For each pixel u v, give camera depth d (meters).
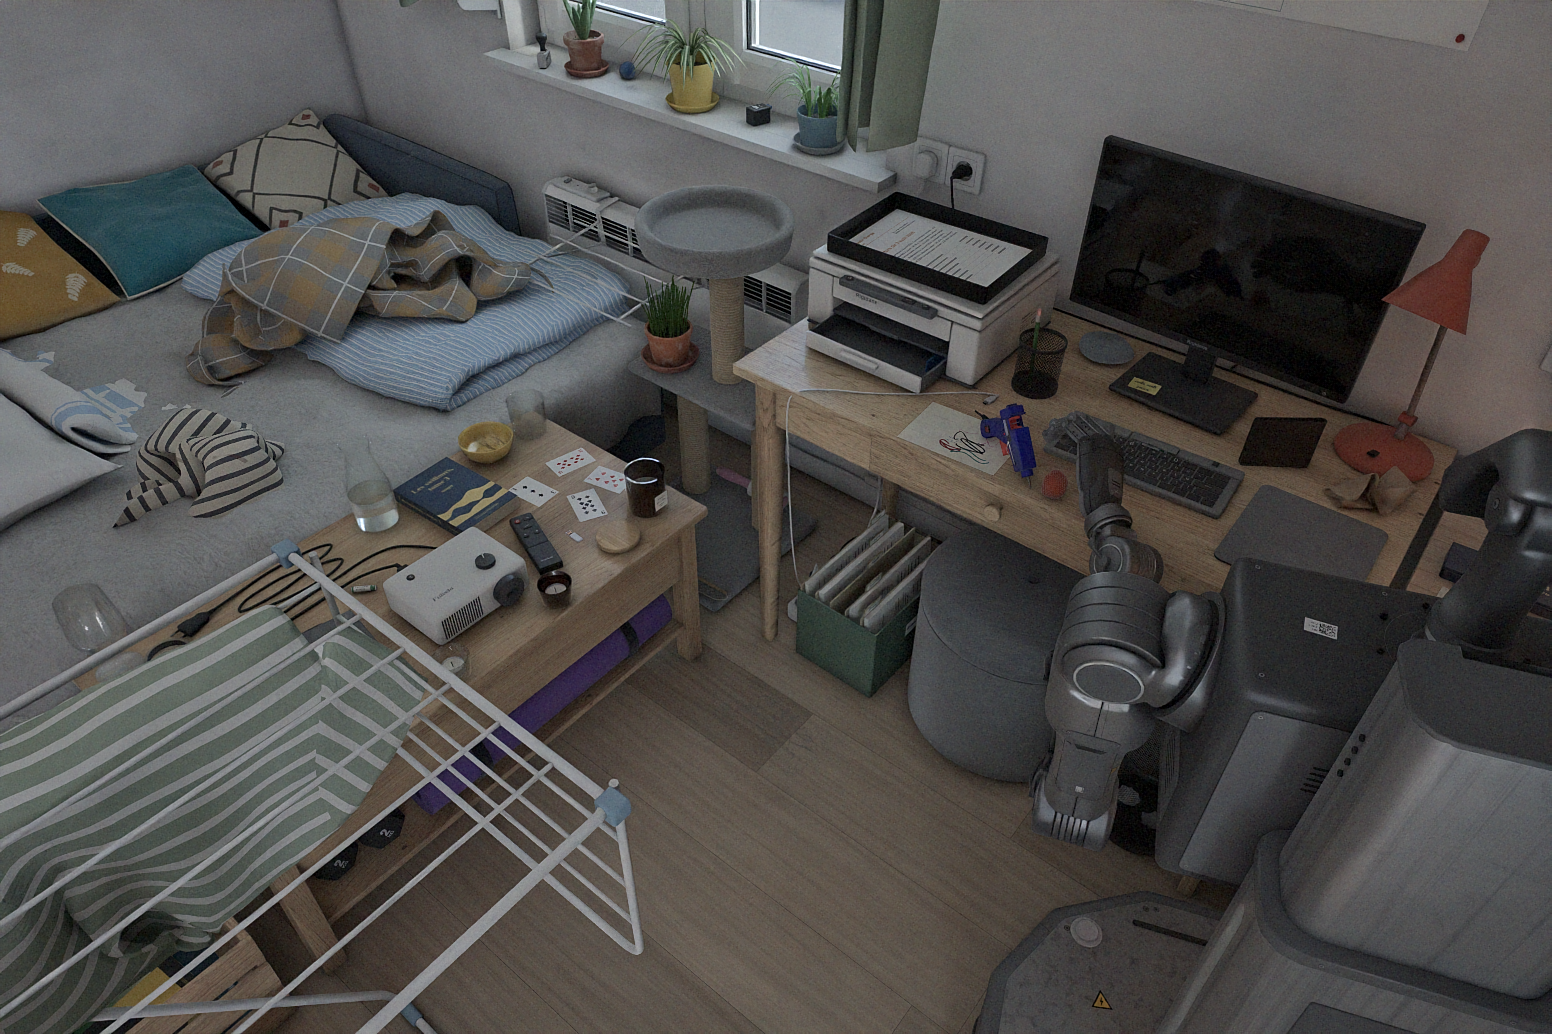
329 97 3.210
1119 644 0.977
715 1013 1.724
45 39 2.589
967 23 1.891
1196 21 1.650
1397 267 1.489
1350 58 1.545
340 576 1.882
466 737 1.802
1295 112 1.627
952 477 1.725
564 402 2.355
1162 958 1.544
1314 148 1.636
